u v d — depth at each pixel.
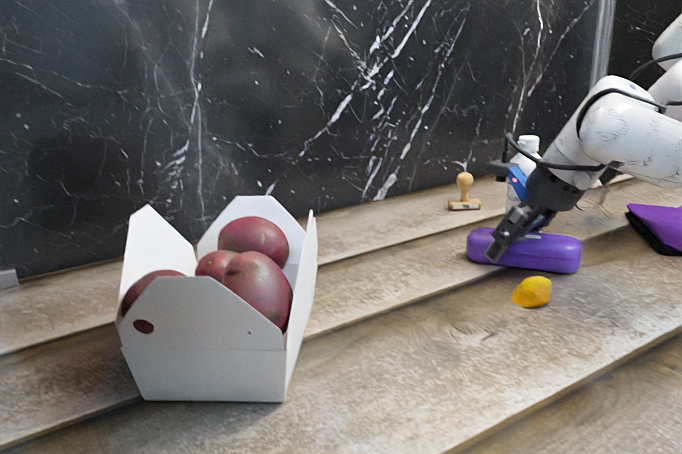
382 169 1.222
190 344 0.521
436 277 0.819
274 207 0.718
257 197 0.719
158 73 0.918
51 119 0.851
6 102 0.815
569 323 0.674
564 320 0.681
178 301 0.491
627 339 0.635
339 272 0.852
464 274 0.825
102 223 0.927
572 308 0.710
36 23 0.812
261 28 0.995
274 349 0.515
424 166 1.287
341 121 1.133
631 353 0.607
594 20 1.489
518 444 0.479
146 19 0.889
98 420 0.535
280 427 0.512
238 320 0.499
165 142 0.951
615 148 0.627
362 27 1.107
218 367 0.531
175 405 0.551
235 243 0.660
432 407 0.531
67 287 0.843
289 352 0.526
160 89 0.926
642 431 0.490
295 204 1.121
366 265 0.874
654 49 0.861
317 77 1.079
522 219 0.764
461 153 1.342
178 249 0.682
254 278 0.514
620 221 1.025
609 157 0.638
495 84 1.348
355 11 1.090
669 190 1.206
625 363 0.589
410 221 1.078
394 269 0.854
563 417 0.511
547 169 0.758
